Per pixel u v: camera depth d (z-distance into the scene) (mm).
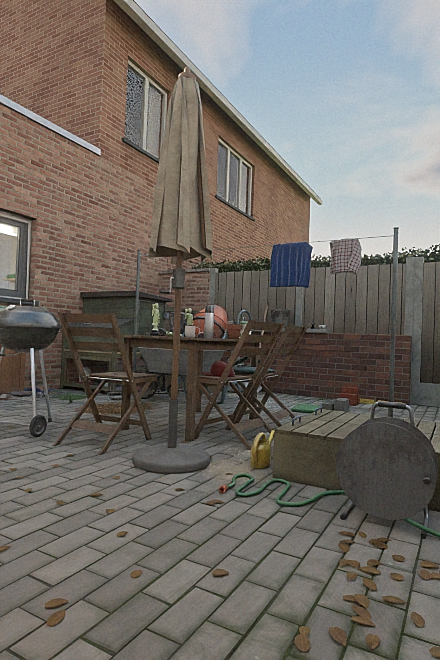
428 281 5335
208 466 2455
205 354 4433
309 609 1178
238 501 1947
